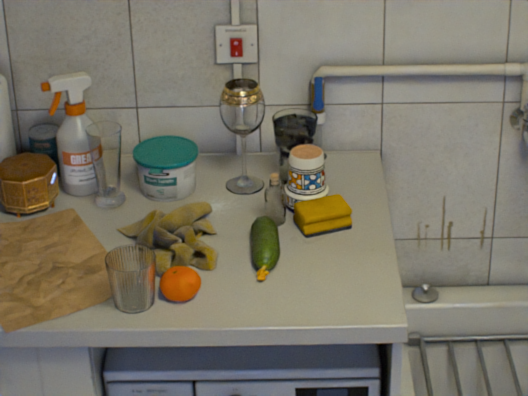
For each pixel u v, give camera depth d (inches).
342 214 87.28
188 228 84.18
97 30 93.27
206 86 95.71
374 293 80.92
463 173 99.71
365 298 80.43
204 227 88.12
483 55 94.41
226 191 93.28
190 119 97.15
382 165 99.31
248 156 98.20
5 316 79.07
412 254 103.62
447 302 102.79
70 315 79.23
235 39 92.86
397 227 102.29
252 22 93.02
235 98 88.79
